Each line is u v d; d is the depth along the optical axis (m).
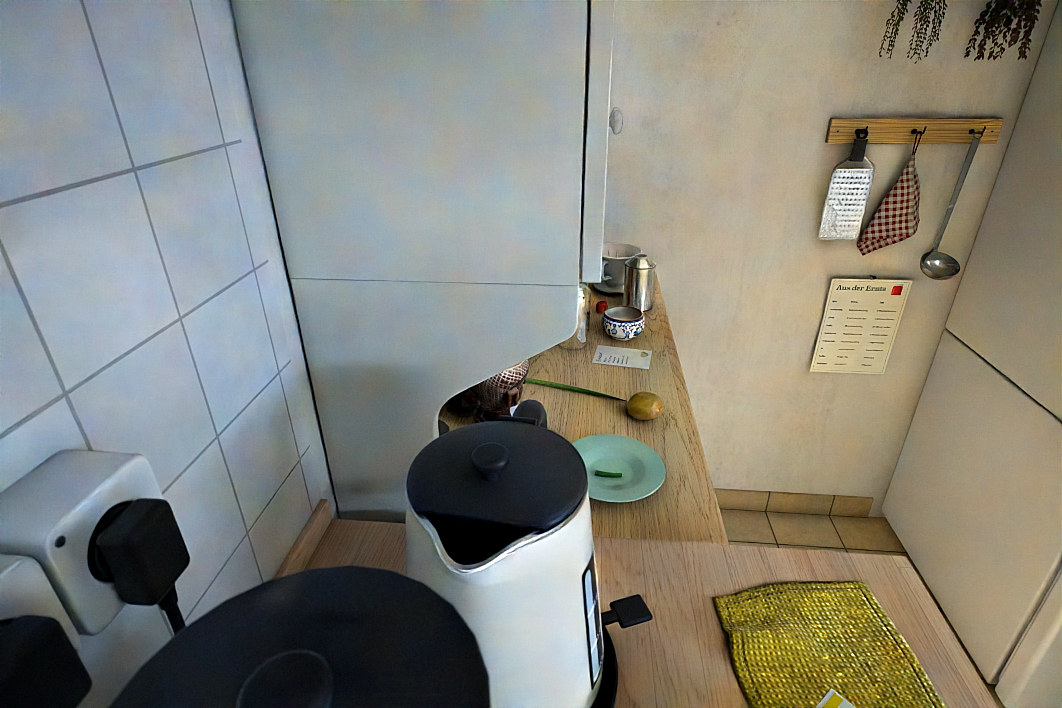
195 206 0.418
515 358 0.578
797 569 0.584
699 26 1.324
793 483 1.875
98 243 0.336
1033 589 1.239
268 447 0.528
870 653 0.501
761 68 1.350
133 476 0.310
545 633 0.369
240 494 0.487
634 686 0.479
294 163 0.510
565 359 1.107
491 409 0.722
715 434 1.820
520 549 0.339
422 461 0.391
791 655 0.498
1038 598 1.232
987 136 1.351
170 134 0.390
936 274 1.429
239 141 0.467
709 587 0.566
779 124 1.400
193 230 0.417
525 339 0.567
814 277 1.562
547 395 0.994
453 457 0.390
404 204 0.517
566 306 0.547
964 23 1.272
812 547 1.790
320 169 0.510
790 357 1.675
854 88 1.350
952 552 1.511
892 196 1.404
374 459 0.655
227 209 0.455
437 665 0.192
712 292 1.609
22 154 0.289
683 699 0.469
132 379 0.365
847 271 1.545
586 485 0.380
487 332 0.568
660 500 0.762
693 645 0.511
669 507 0.750
